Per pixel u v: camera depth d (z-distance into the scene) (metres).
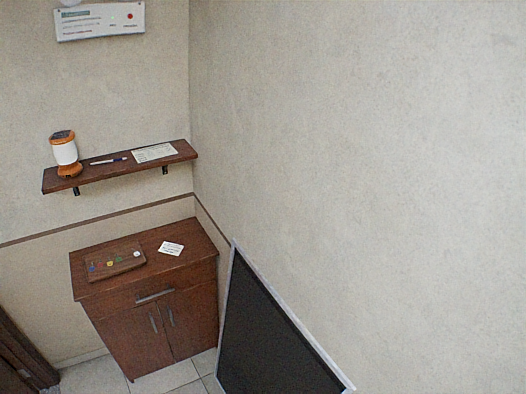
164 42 0.906
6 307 1.025
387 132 0.393
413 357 0.430
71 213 1.025
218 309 1.464
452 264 0.345
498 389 0.295
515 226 0.264
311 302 0.674
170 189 1.225
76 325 1.299
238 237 0.966
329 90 0.467
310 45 0.474
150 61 0.916
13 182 0.841
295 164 0.602
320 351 0.672
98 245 1.130
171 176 1.196
